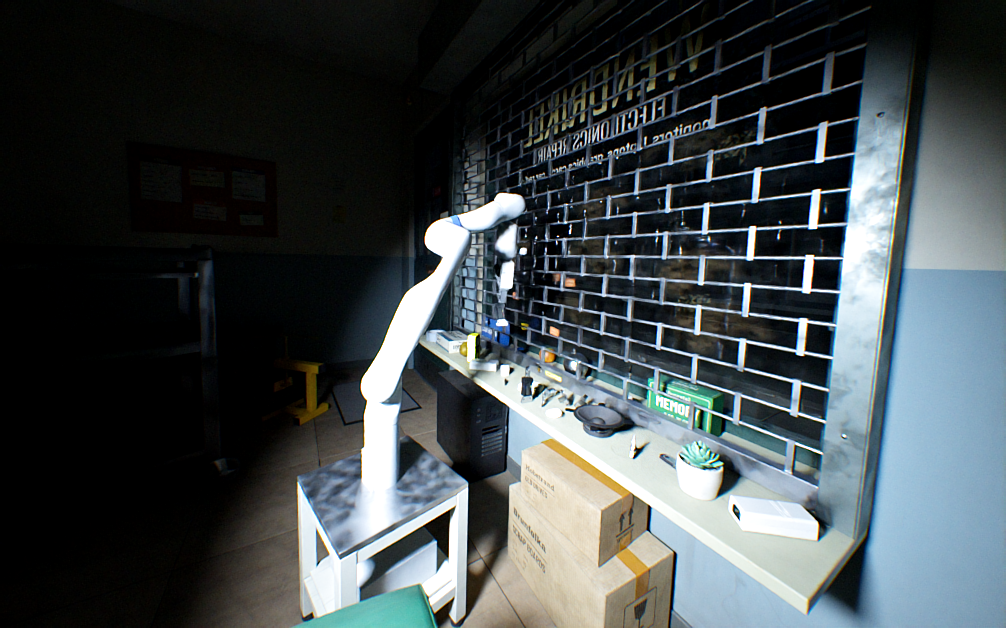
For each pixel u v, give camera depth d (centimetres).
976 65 51.8
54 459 135.8
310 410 214.8
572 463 104.7
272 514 135.4
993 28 50.4
